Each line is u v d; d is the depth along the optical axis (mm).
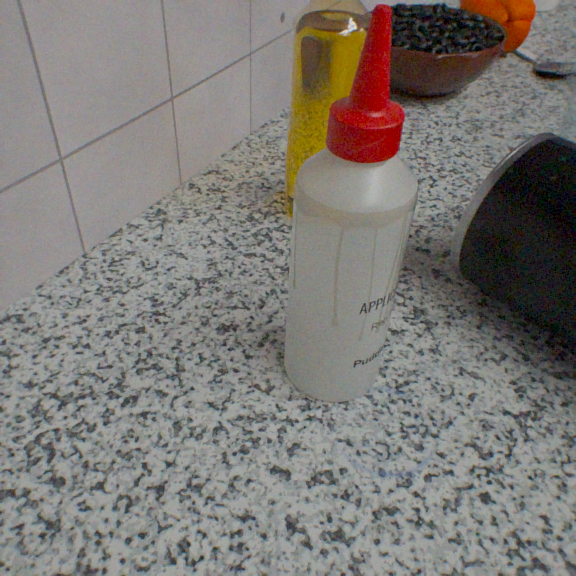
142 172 428
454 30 606
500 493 281
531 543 264
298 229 257
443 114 593
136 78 390
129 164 412
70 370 327
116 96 379
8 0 296
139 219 438
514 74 674
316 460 289
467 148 540
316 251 252
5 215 336
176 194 466
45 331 348
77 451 289
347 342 282
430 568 253
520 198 321
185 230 430
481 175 505
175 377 325
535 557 259
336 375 298
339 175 236
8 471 280
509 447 300
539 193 317
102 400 312
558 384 332
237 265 402
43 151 344
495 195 329
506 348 352
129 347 341
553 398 325
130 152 409
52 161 352
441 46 572
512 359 345
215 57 459
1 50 301
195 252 411
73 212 381
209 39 444
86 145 371
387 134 225
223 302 373
